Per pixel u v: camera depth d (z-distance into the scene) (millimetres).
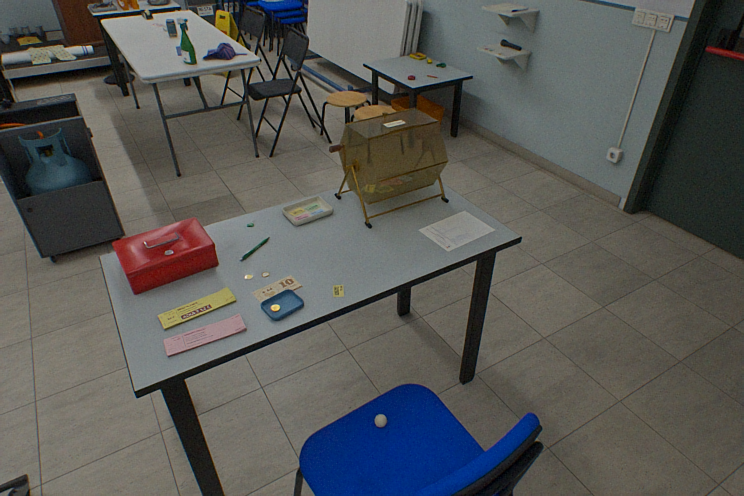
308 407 1978
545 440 1860
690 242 2875
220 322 1307
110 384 2070
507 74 3646
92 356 2192
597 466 1777
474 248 1579
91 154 2825
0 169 2349
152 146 3928
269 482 1731
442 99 4386
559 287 2559
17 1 5879
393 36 4186
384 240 1615
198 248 1443
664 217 3049
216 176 3527
